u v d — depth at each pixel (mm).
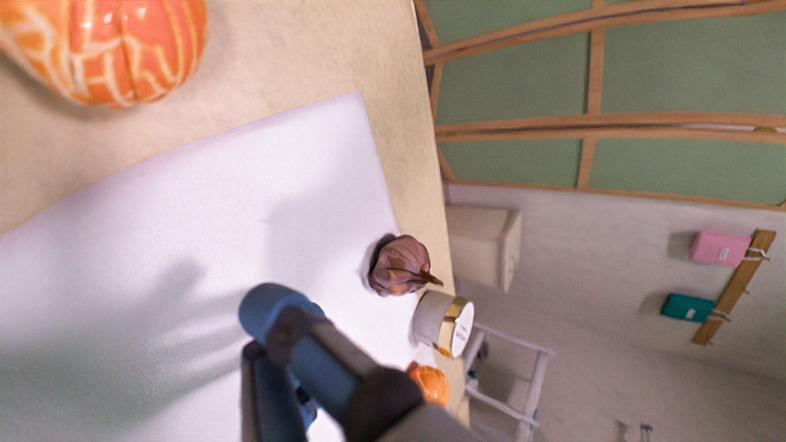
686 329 1156
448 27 1053
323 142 149
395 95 200
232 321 117
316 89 141
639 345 1375
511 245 1263
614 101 756
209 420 110
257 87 115
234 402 120
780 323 828
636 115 712
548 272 1545
